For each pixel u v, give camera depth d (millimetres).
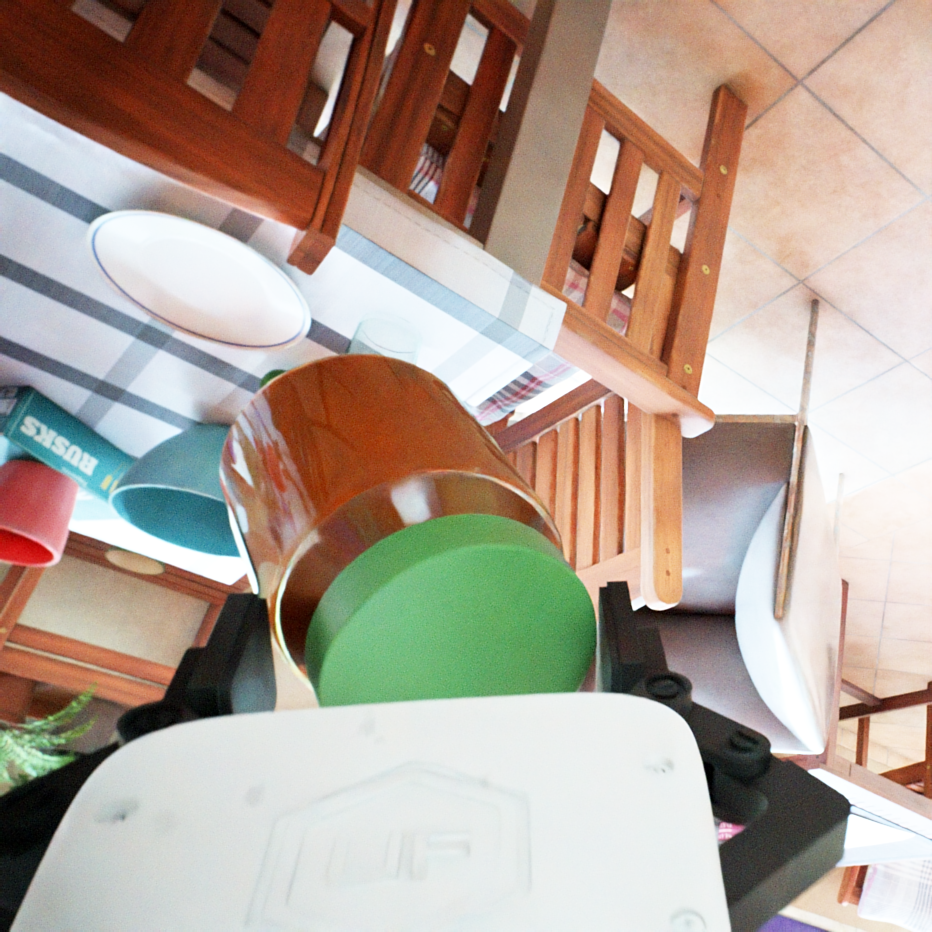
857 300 2199
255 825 172
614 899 164
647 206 2050
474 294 1126
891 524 3512
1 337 1291
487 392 1259
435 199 1320
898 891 4597
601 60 1794
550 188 1258
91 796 179
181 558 1762
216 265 1119
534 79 1295
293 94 1006
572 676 272
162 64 911
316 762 186
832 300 2208
